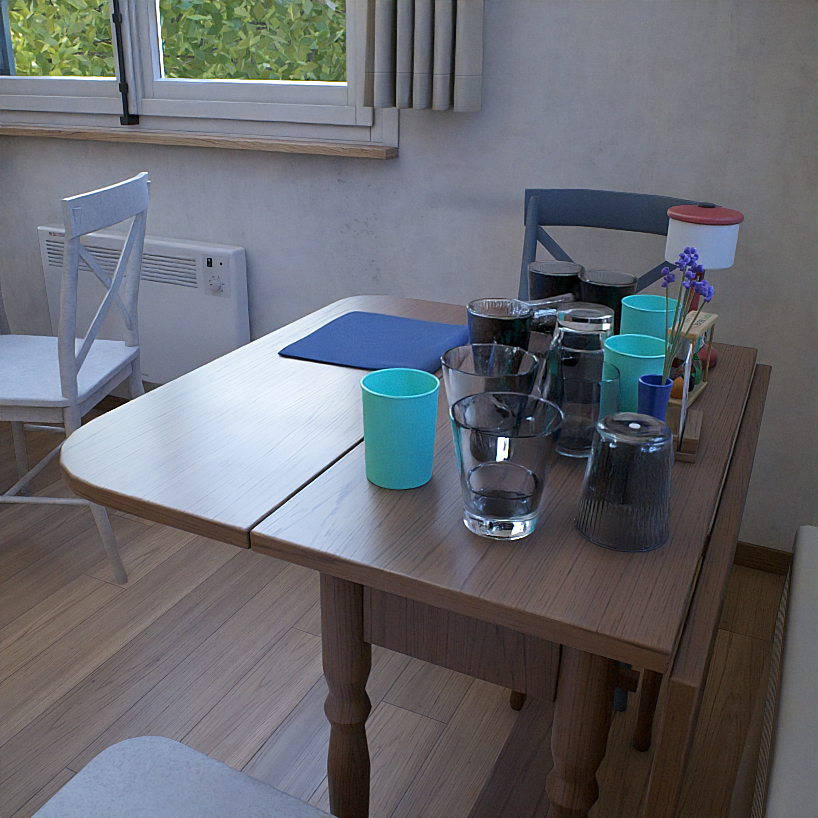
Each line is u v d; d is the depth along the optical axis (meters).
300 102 2.118
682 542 0.724
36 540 2.071
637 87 1.757
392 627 0.759
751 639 1.756
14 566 1.964
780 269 1.757
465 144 1.964
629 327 1.057
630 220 1.705
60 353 1.705
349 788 0.851
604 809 1.351
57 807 0.796
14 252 2.762
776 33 1.610
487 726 1.521
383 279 2.186
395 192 2.085
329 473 0.834
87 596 1.863
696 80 1.702
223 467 0.844
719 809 1.351
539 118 1.869
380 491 0.801
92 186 2.513
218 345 2.400
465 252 2.059
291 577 1.947
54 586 1.895
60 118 2.479
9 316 2.882
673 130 1.755
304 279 2.293
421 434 0.785
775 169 1.695
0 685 1.593
